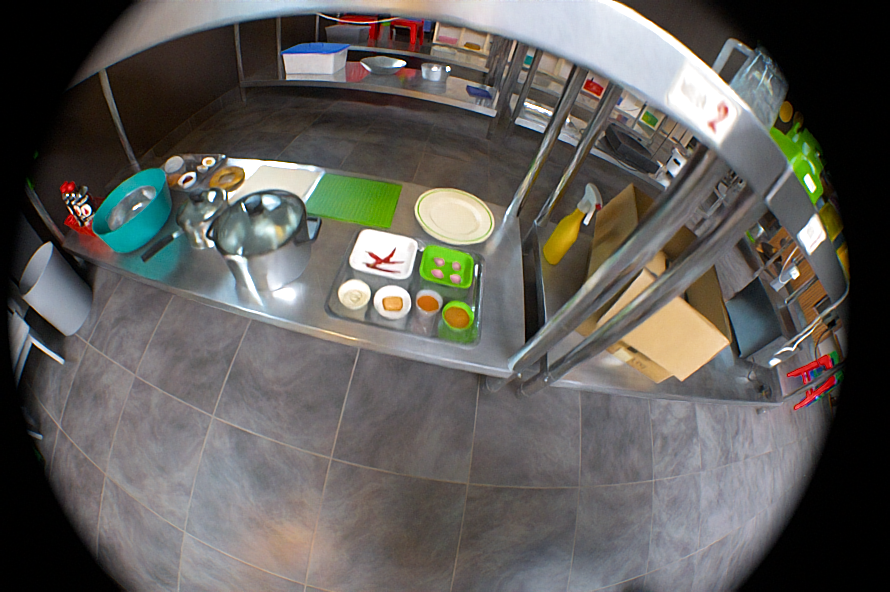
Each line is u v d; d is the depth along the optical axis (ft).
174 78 3.046
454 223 2.663
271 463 1.926
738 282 5.094
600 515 2.048
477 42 11.621
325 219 2.474
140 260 1.887
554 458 2.331
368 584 1.548
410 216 2.662
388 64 5.170
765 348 2.189
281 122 4.571
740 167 0.455
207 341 2.315
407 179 4.027
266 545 1.549
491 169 4.599
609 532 1.949
